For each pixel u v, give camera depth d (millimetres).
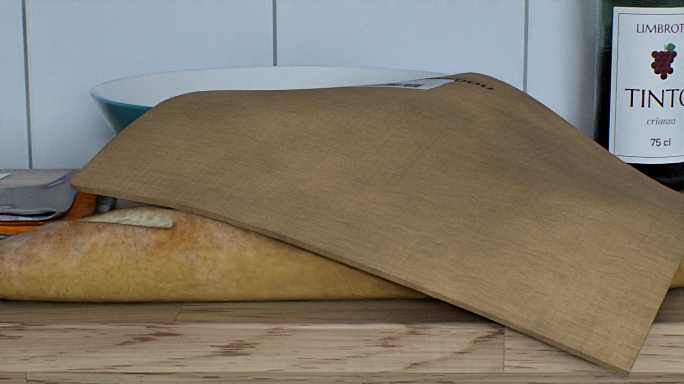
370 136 800
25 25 1125
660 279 707
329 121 810
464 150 799
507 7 1117
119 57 1129
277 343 704
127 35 1125
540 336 677
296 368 706
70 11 1122
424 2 1117
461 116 844
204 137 798
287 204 742
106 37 1126
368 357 705
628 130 1021
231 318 711
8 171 1128
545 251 716
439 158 786
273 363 706
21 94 1135
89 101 1136
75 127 1140
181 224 738
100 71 1131
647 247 724
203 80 1067
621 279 704
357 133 801
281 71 1088
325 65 1128
